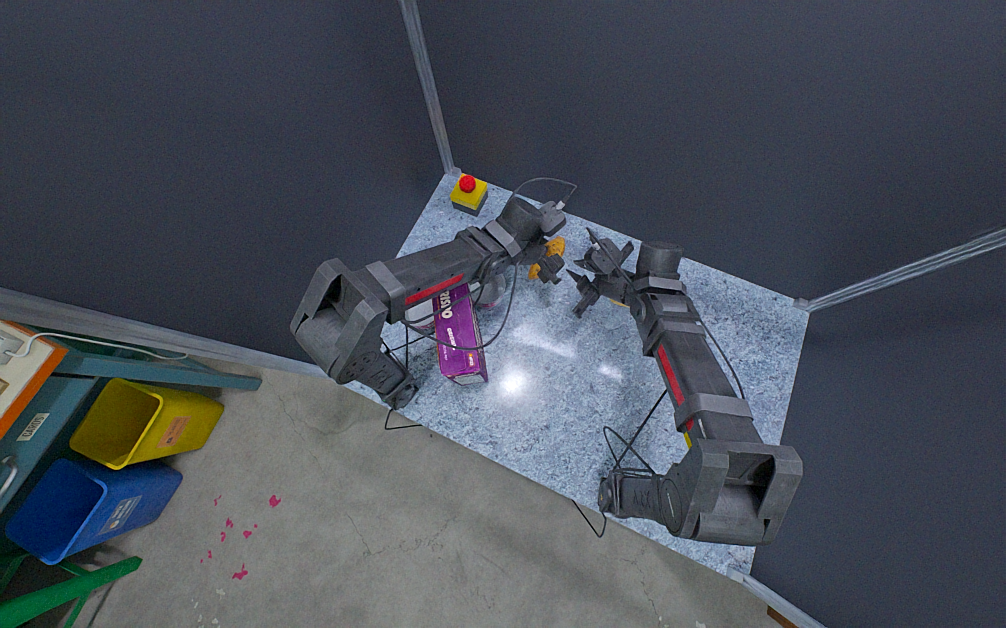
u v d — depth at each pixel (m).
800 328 0.766
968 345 0.461
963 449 0.422
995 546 0.364
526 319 0.784
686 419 0.358
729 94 0.461
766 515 0.312
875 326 0.605
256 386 1.520
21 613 1.047
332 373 0.372
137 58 0.289
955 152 0.413
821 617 0.495
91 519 1.130
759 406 0.722
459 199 0.814
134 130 0.305
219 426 1.496
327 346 0.370
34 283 0.286
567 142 0.654
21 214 0.265
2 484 0.841
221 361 1.574
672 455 0.700
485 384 0.746
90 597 1.331
